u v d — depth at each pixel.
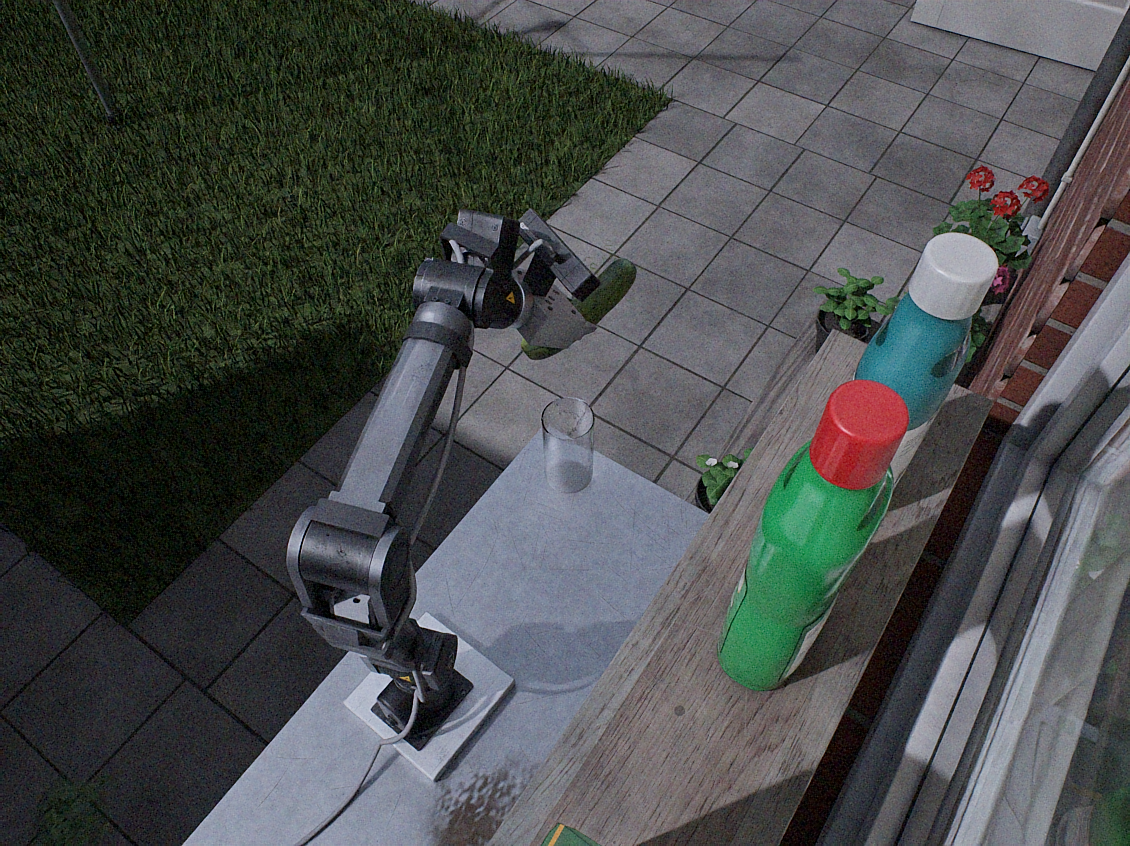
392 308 2.626
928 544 0.918
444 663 0.916
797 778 0.585
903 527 0.702
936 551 0.913
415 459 0.744
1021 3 3.393
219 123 3.244
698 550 0.691
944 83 3.384
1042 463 0.855
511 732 1.031
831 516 0.451
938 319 0.545
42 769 1.839
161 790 1.814
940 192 2.982
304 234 2.772
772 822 0.569
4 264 2.789
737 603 0.560
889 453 0.418
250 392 2.463
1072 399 0.795
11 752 1.860
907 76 3.415
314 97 3.341
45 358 2.543
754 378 2.483
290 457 2.326
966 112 3.266
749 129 3.201
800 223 2.886
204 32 3.642
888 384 0.573
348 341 2.576
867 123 3.224
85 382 2.487
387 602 0.695
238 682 1.955
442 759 0.996
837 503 0.450
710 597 0.666
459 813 0.976
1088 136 1.856
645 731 0.605
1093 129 1.839
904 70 3.441
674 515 1.210
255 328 2.611
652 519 1.206
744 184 3.010
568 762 0.593
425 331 0.779
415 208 2.895
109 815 1.781
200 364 2.461
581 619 1.118
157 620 2.045
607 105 3.297
